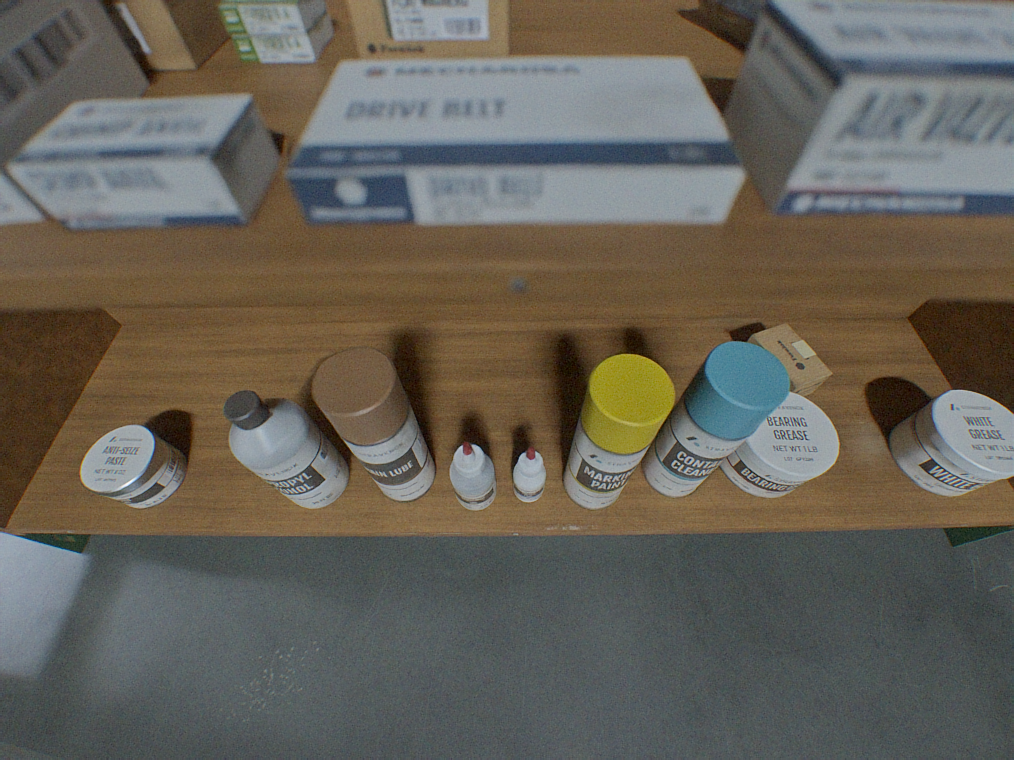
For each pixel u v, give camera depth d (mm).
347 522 472
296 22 233
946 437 441
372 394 326
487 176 152
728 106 199
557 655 514
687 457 405
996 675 492
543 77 187
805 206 166
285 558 575
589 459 383
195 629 530
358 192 157
